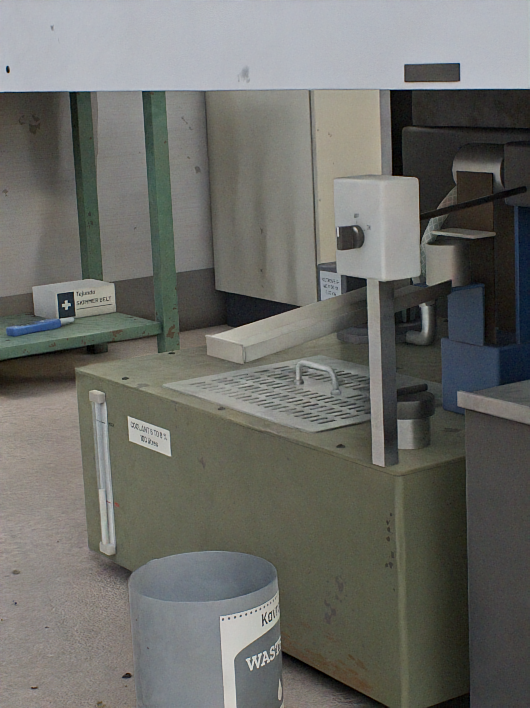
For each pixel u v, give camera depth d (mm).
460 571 1612
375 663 1627
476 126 2305
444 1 1303
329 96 3586
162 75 1714
